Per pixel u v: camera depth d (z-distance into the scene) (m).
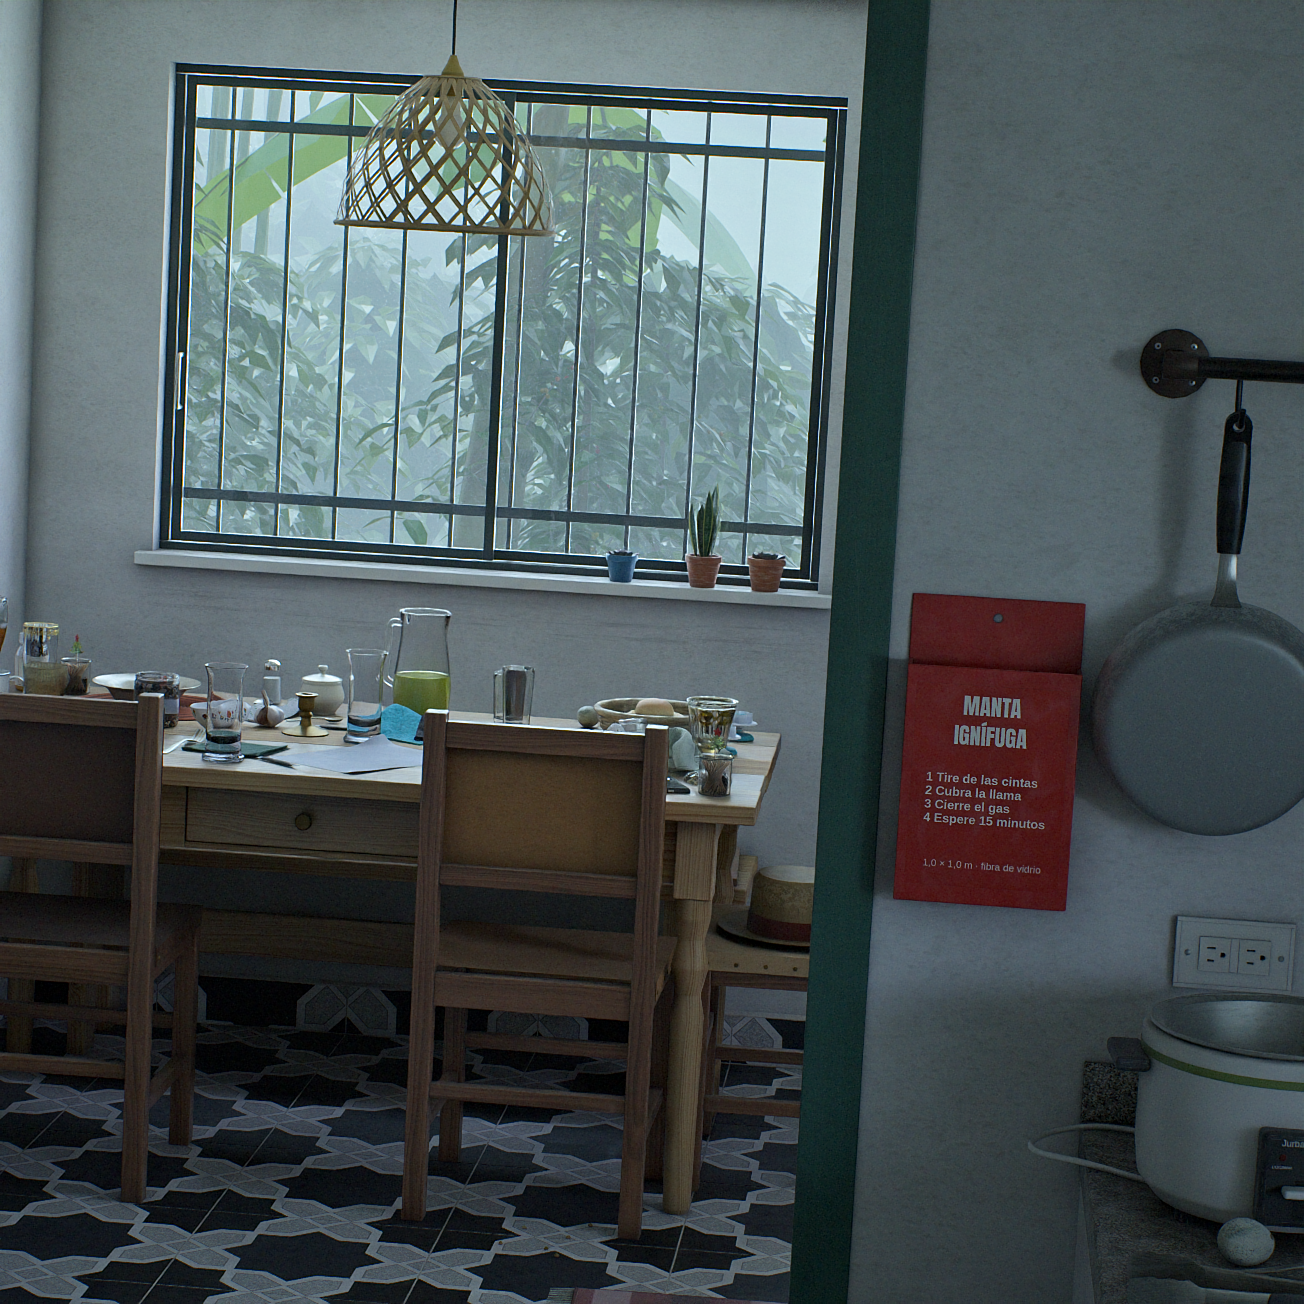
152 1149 6.242
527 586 6.979
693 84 6.860
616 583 6.962
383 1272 5.608
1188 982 3.349
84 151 6.993
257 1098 6.627
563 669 7.034
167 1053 6.929
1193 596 3.310
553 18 6.870
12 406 6.931
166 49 6.951
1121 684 3.233
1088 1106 3.375
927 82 3.273
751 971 6.101
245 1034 7.118
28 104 6.902
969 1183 3.403
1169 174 3.262
